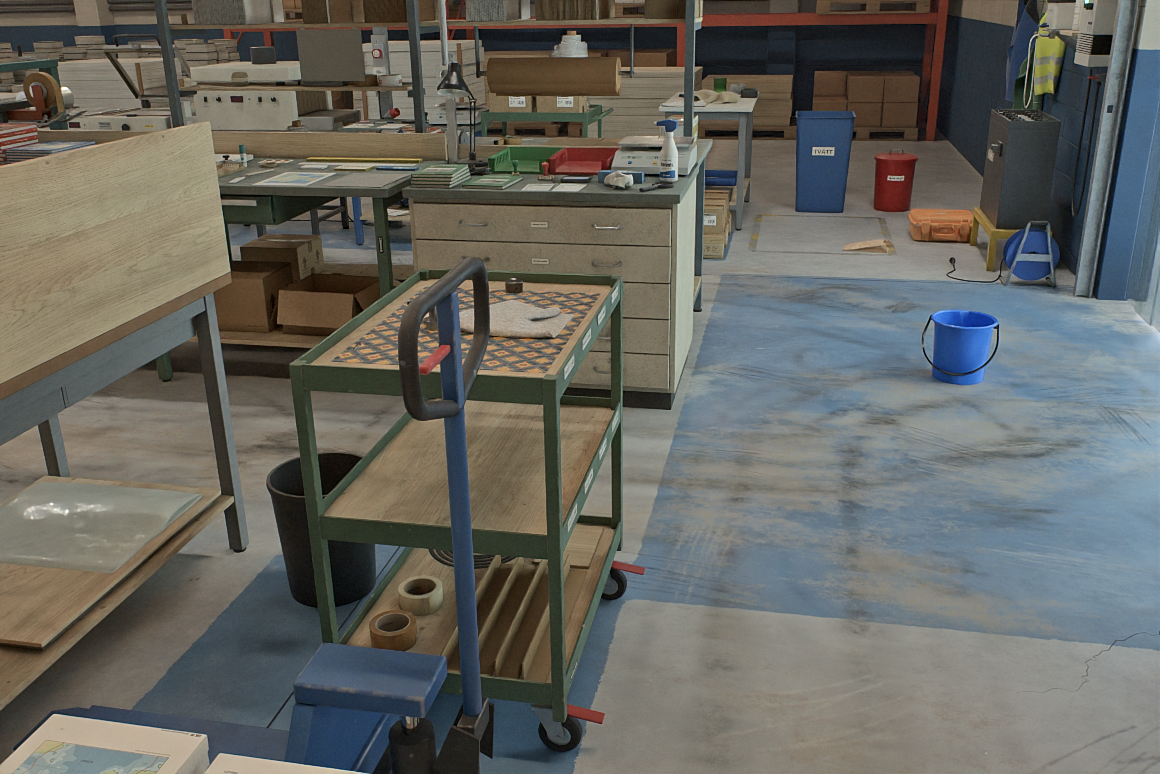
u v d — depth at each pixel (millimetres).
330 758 1917
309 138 4891
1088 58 5493
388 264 4278
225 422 3085
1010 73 7596
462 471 1670
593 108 7039
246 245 5478
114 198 2461
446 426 1645
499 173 4415
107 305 2458
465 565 1728
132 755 1422
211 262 2888
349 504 2304
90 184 2374
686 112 4572
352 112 7324
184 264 2760
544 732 2344
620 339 2723
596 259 4061
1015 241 5870
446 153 4788
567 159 4673
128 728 1475
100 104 10527
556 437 2019
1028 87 7274
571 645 2406
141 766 1402
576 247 4061
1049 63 6773
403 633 2378
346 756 1990
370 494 2349
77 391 2498
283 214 4371
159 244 2646
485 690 2271
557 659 2201
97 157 2393
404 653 1905
